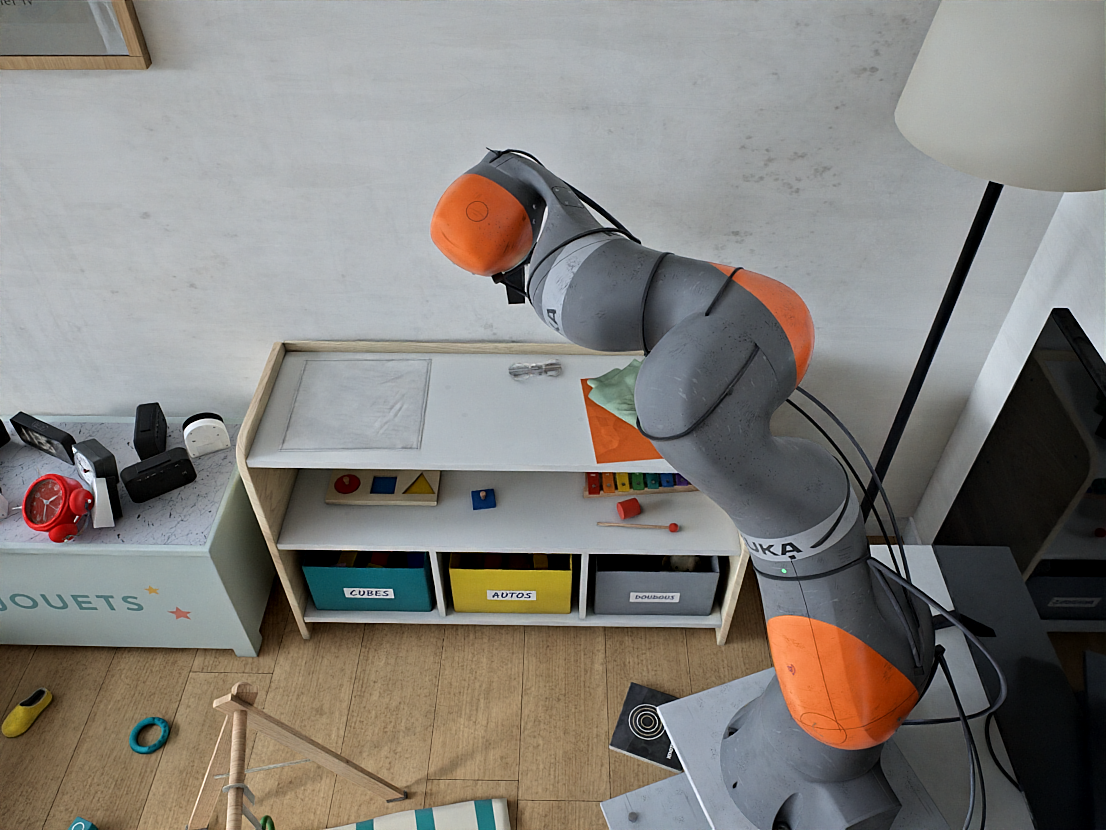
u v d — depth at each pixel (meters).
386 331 1.808
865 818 1.116
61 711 1.898
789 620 0.968
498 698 1.926
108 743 1.847
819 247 1.646
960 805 1.308
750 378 0.838
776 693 1.186
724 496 0.897
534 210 1.085
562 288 0.960
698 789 1.293
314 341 1.807
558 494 1.875
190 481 1.790
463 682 1.953
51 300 1.763
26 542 1.684
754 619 2.073
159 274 1.713
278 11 1.353
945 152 1.136
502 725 1.881
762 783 1.220
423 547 1.776
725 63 1.401
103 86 1.442
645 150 1.511
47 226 1.638
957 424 1.969
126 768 1.808
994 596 1.348
